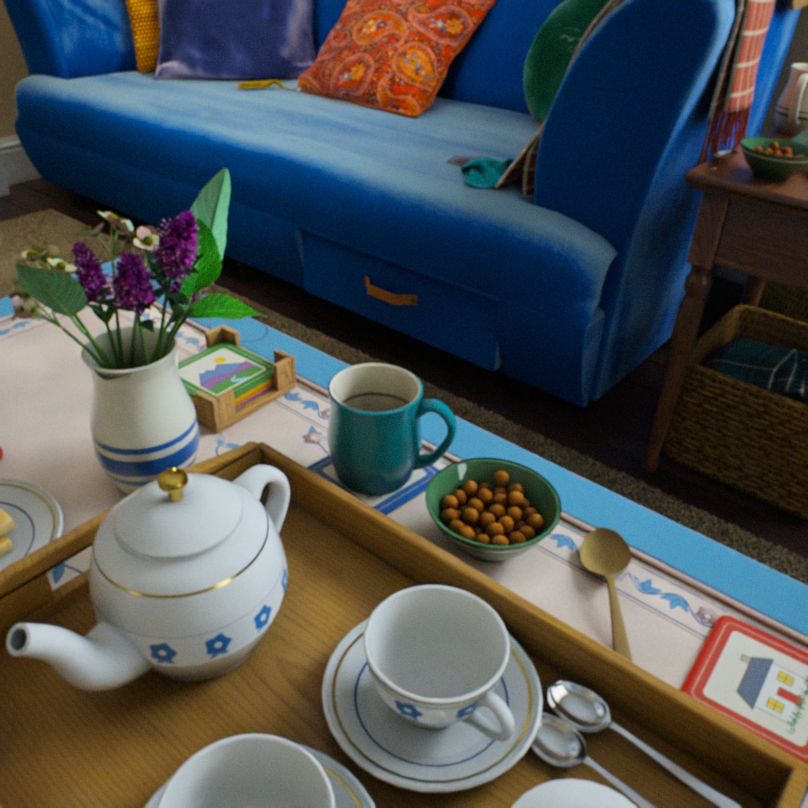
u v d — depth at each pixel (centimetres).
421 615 50.7
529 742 45.8
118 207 235.3
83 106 215.8
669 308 166.7
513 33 205.6
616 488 138.6
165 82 233.0
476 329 155.3
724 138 131.2
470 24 206.0
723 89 118.7
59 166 242.7
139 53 243.1
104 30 239.6
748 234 114.6
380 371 69.3
